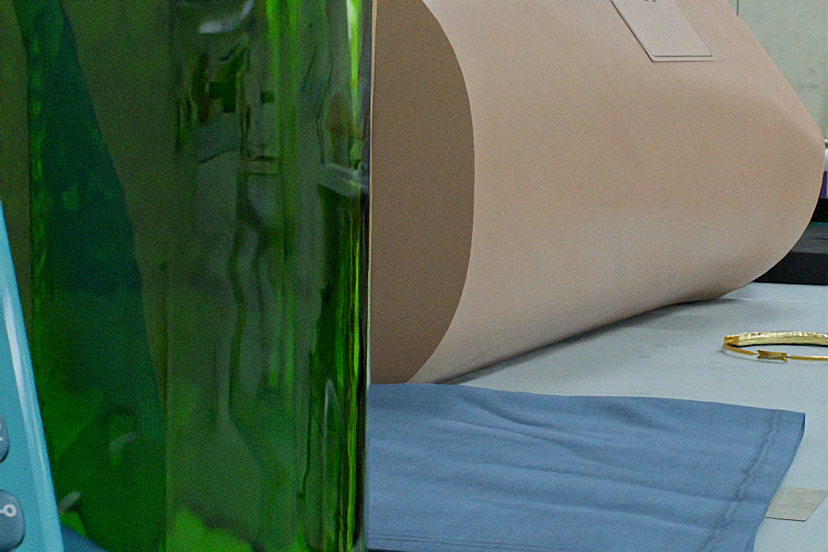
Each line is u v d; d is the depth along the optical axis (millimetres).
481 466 542
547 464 547
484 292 668
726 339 846
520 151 678
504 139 665
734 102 907
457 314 653
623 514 484
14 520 255
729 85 908
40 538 258
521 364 778
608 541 455
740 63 961
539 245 703
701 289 994
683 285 940
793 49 3125
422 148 649
